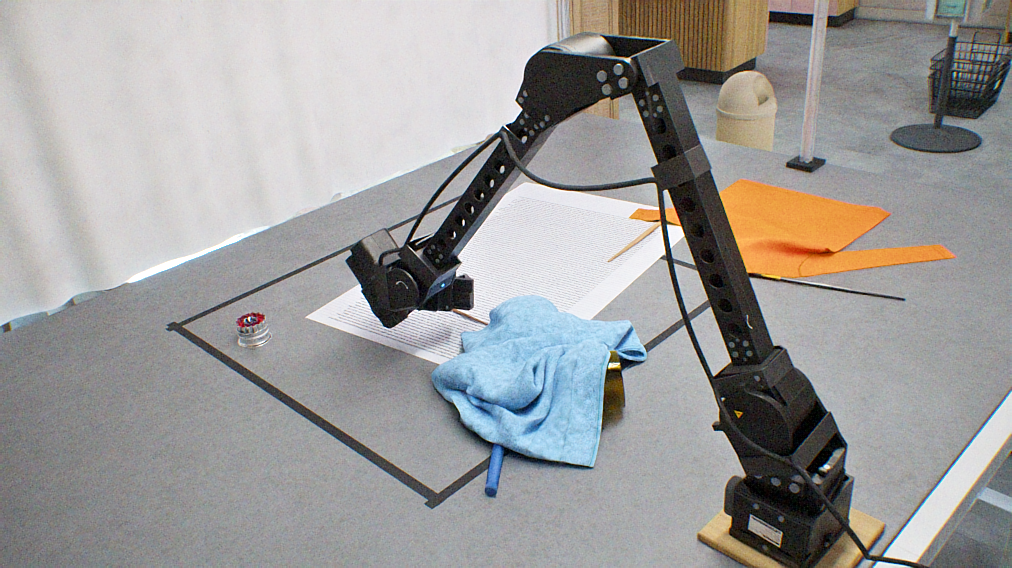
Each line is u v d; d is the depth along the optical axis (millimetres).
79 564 997
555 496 1036
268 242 1736
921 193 1711
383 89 1934
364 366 1314
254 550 995
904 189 1733
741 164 1913
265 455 1145
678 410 1164
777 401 854
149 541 1021
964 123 4512
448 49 2040
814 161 1865
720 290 862
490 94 2178
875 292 1394
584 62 821
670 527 979
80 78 1477
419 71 1980
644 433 1127
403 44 1932
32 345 1444
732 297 856
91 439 1204
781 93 5184
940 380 1180
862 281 1428
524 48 2201
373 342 1373
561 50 844
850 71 5470
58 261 1549
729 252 854
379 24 1874
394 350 1348
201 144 1660
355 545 990
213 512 1056
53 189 1506
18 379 1355
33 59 1410
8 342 1459
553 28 2267
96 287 1601
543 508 1020
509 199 1836
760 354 869
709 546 950
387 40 1899
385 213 1821
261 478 1105
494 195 1009
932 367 1207
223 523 1038
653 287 1461
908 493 998
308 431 1183
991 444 1065
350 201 1893
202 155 1667
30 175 1476
